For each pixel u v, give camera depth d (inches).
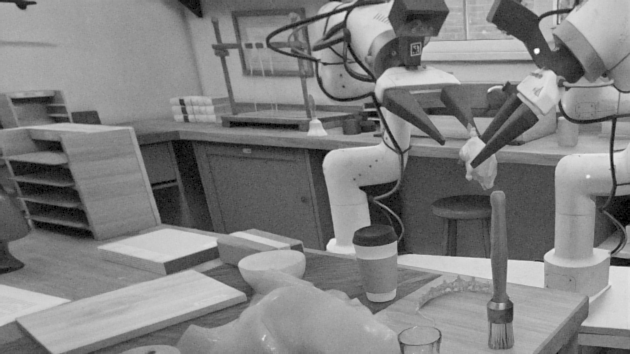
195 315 32.42
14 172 48.12
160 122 115.23
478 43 101.81
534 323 31.34
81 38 107.33
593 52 26.13
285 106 119.72
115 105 114.75
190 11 122.49
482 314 32.52
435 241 118.42
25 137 48.35
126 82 115.78
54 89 105.01
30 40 100.47
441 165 110.30
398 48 31.49
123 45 114.01
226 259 40.47
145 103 119.86
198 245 41.95
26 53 100.31
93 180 45.25
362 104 103.16
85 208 45.33
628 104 35.24
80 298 35.52
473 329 30.77
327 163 46.37
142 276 38.93
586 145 79.22
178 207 108.62
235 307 33.79
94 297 34.19
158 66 120.82
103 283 37.83
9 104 93.56
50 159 45.43
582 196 43.10
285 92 119.98
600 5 25.48
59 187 51.29
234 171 102.74
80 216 48.75
